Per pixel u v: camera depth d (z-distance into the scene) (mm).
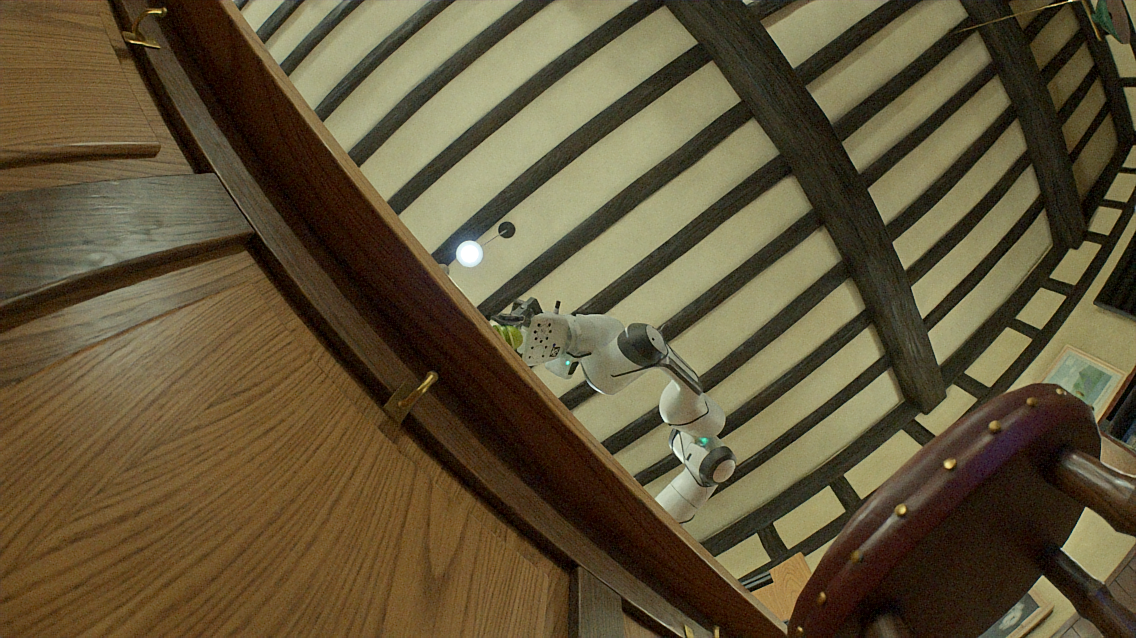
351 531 270
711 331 2581
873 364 2632
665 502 1077
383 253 477
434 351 510
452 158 2285
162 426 188
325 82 2172
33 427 106
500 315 729
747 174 2319
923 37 2000
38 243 141
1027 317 2205
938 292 2491
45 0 155
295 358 333
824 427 2779
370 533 283
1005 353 2206
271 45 2083
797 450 2831
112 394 165
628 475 594
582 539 527
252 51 404
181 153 334
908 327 2271
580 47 2107
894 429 2574
